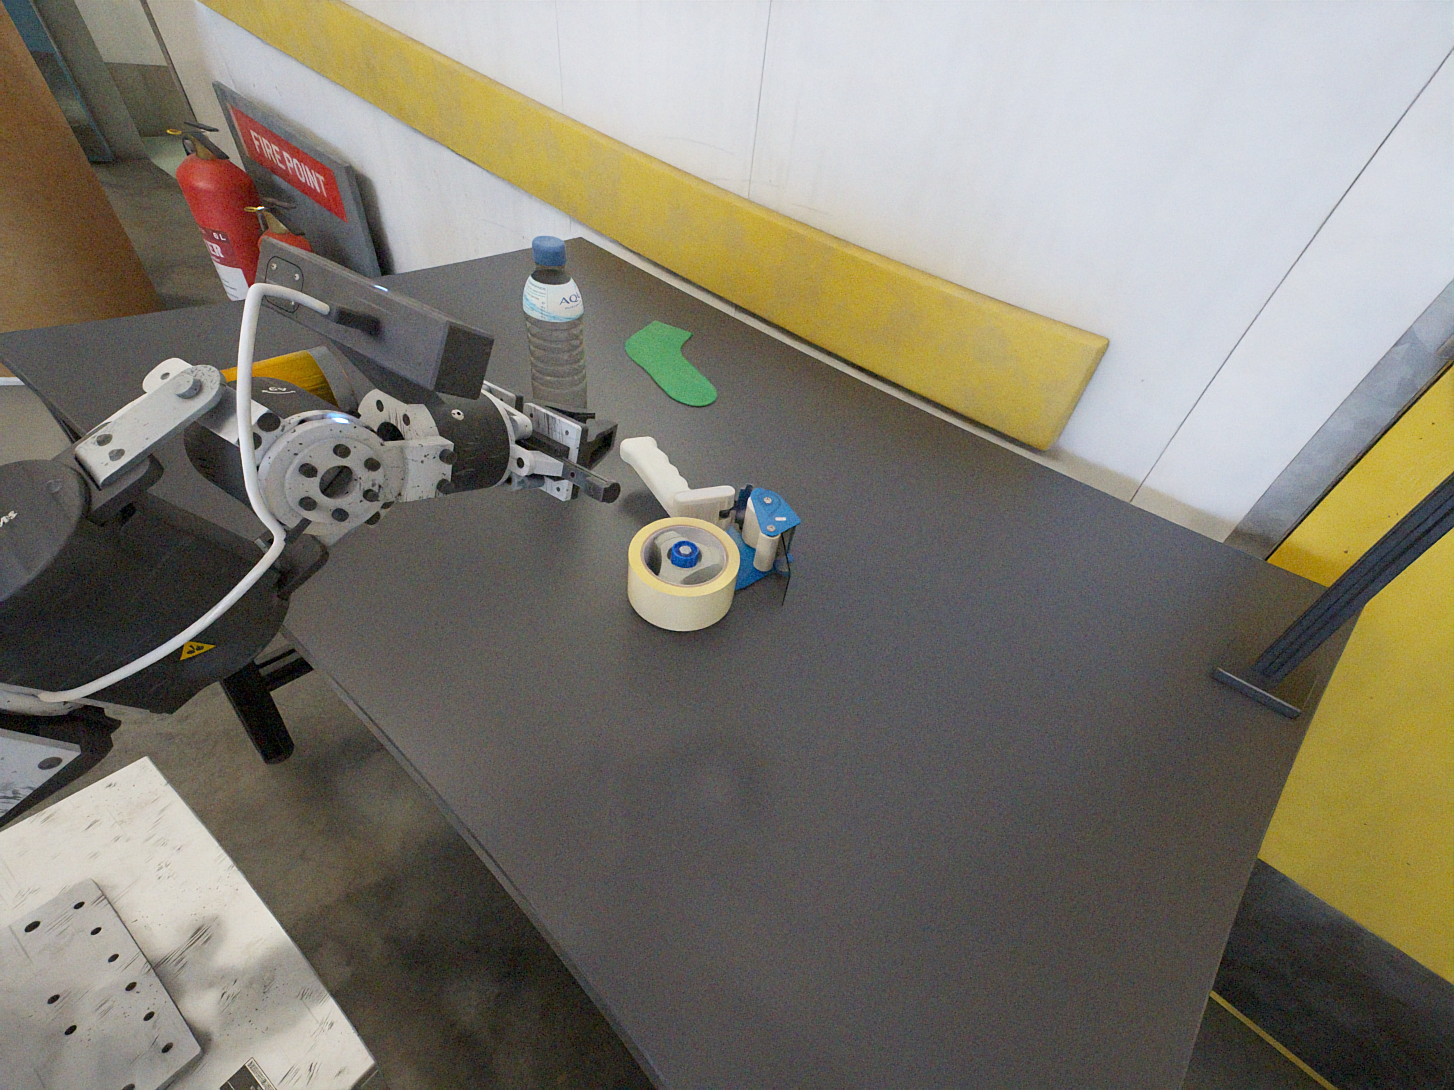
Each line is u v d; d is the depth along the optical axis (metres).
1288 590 0.805
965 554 0.794
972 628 0.711
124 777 0.872
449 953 1.197
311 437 0.314
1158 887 0.545
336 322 0.312
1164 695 0.677
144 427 0.302
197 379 0.308
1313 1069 1.221
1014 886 0.530
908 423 0.988
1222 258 0.833
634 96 1.276
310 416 0.317
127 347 0.899
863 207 1.070
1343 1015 1.145
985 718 0.633
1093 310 0.928
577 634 0.650
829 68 1.028
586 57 1.314
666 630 0.665
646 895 0.494
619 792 0.544
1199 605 0.772
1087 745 0.626
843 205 1.090
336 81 1.822
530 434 0.415
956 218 0.990
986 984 0.483
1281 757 0.644
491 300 1.116
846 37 0.998
